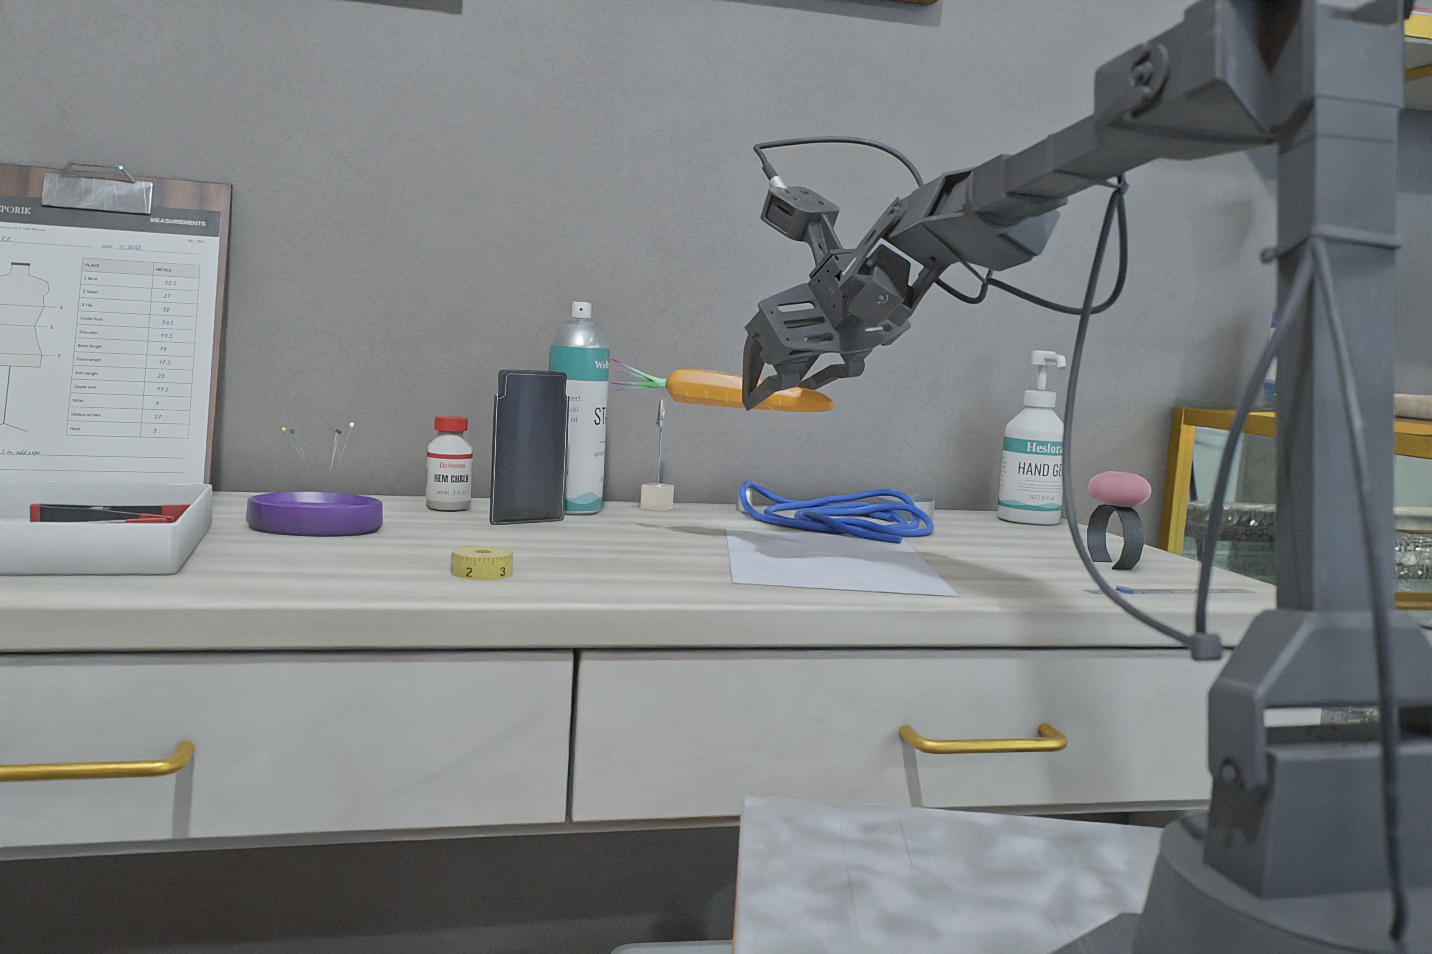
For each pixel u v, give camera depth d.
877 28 1.238
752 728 0.813
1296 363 0.475
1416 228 1.420
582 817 0.793
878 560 0.985
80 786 0.717
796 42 1.220
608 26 1.175
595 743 0.788
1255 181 1.363
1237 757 0.460
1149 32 1.308
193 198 1.100
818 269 0.891
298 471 1.163
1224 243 1.364
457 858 1.251
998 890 0.628
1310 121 0.472
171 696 0.722
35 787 0.712
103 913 1.176
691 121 1.206
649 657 0.789
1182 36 0.510
